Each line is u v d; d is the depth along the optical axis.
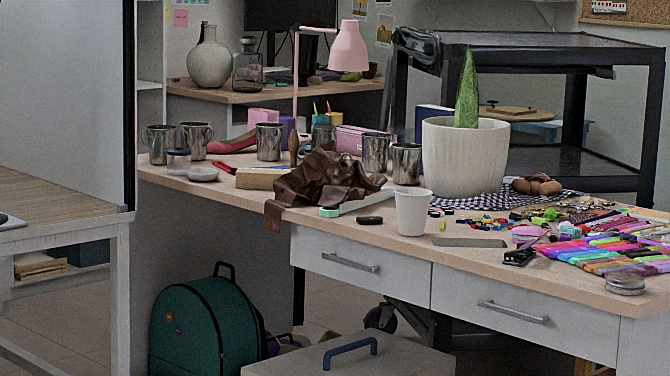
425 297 2.344
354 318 4.170
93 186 2.799
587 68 3.667
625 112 4.385
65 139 2.870
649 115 3.403
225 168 2.946
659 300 1.990
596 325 2.060
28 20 2.932
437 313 3.388
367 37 5.287
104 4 2.666
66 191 2.852
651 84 3.383
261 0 4.953
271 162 3.076
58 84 2.862
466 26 4.873
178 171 2.920
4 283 3.996
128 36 2.580
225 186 2.763
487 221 2.440
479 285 2.240
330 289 4.506
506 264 2.164
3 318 4.047
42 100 2.930
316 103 5.449
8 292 4.013
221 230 3.313
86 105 2.778
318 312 4.224
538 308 2.146
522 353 3.869
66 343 3.822
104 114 2.724
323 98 5.450
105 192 2.763
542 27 4.603
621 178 3.429
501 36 3.658
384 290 2.425
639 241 2.330
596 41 3.586
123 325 2.723
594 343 2.068
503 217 2.541
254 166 3.015
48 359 3.674
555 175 3.439
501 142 2.658
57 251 4.520
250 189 2.739
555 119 4.447
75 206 2.699
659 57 3.373
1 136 3.115
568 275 2.108
